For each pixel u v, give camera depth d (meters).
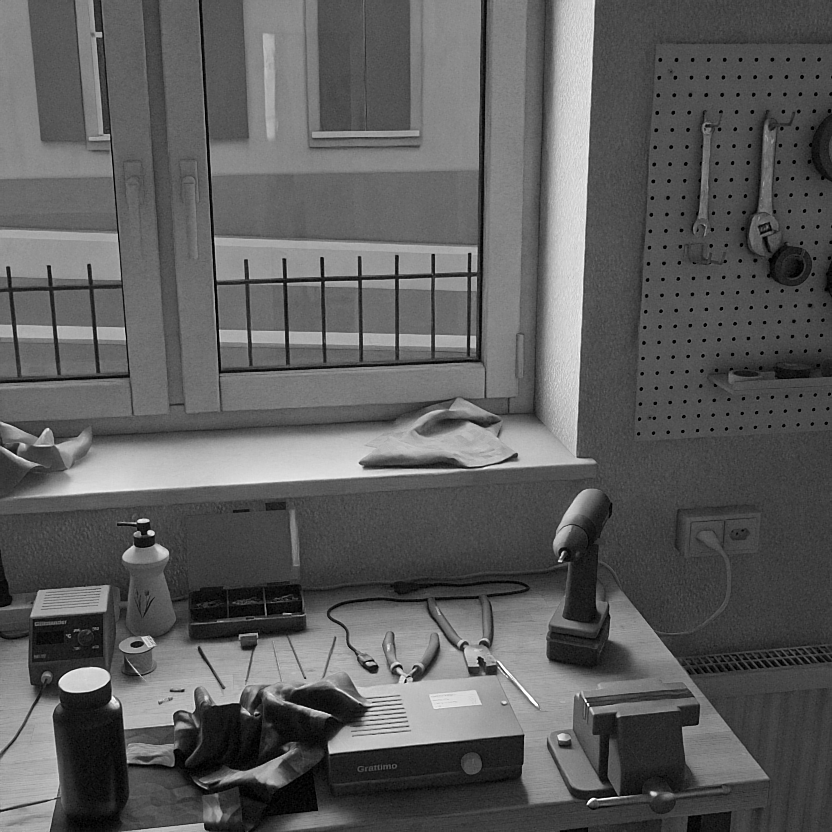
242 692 1.495
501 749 1.349
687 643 2.043
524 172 2.009
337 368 2.068
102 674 1.276
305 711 1.365
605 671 1.610
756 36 1.750
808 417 1.928
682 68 1.723
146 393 1.988
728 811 1.408
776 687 1.981
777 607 2.053
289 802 1.326
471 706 1.407
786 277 1.815
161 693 1.557
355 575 1.897
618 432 1.902
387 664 1.630
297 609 1.776
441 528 1.899
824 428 1.939
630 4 1.704
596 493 1.648
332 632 1.723
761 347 1.877
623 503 1.941
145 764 1.397
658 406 1.876
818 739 2.033
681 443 1.927
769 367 1.889
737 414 1.904
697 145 1.761
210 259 1.940
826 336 1.890
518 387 2.122
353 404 2.056
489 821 1.317
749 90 1.749
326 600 1.825
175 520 1.818
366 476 1.821
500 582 1.881
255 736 1.384
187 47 1.837
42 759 1.410
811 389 1.804
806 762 2.039
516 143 1.970
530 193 2.021
